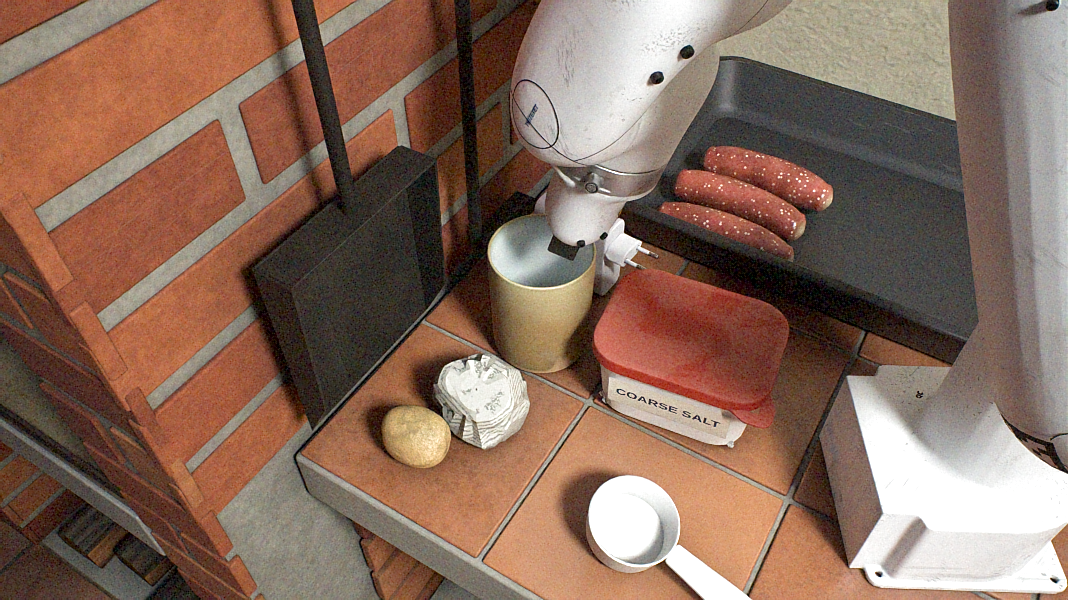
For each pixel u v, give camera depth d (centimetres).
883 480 51.1
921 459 52.1
